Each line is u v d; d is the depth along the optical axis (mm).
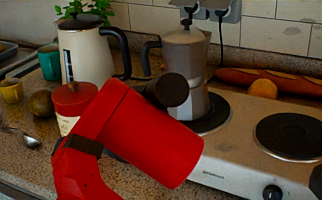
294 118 795
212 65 1232
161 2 1227
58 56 1172
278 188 664
